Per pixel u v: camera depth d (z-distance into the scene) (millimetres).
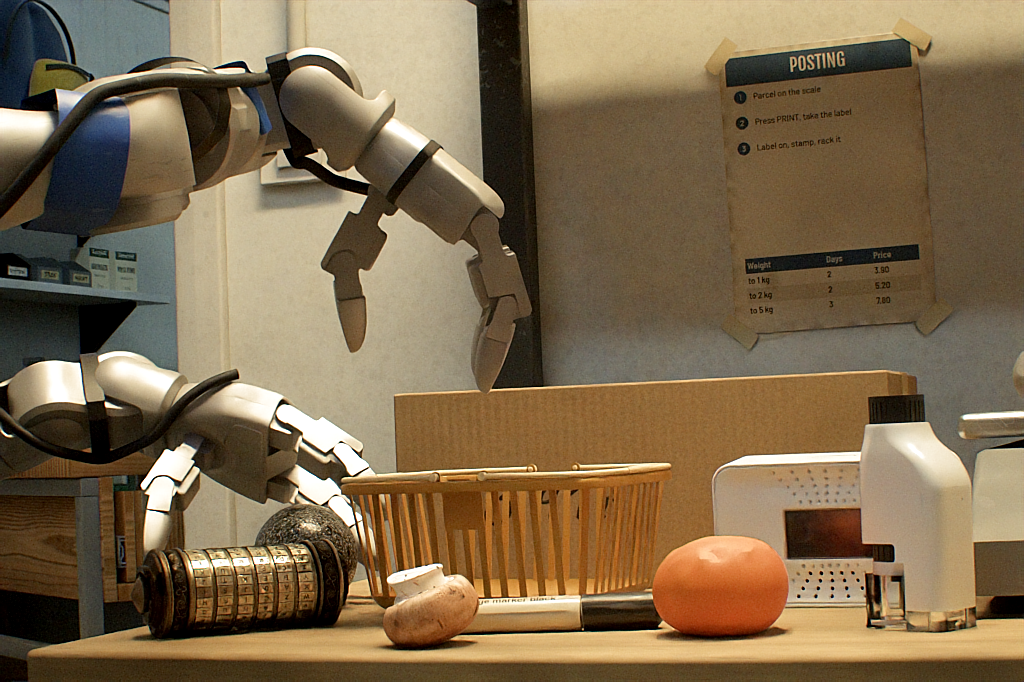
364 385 1671
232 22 1730
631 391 1215
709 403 1200
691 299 1573
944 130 1505
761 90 1556
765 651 852
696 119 1576
